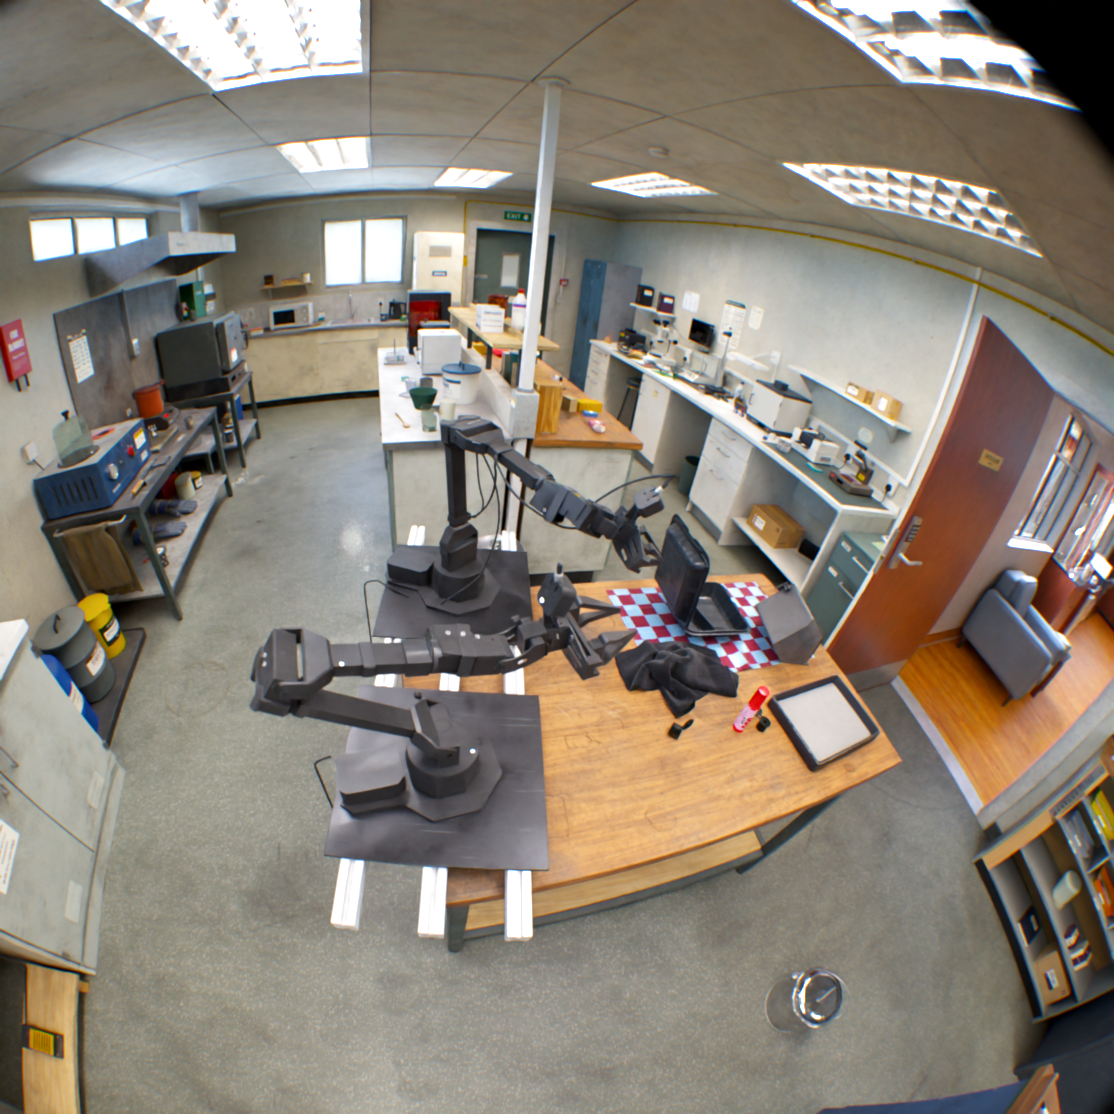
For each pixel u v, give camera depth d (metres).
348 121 1.445
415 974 1.305
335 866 1.554
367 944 1.364
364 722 0.681
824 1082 0.904
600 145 1.728
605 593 1.352
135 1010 1.036
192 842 1.538
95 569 1.956
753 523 2.967
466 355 2.891
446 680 1.039
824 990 1.031
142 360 2.689
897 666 2.182
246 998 1.167
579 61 0.774
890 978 1.137
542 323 5.423
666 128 1.245
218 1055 1.002
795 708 1.063
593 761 0.956
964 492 1.272
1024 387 0.908
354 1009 1.199
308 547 2.916
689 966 1.318
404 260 4.565
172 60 0.484
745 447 2.757
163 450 2.345
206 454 3.177
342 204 3.865
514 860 0.755
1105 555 3.321
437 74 0.953
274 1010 1.155
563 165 2.349
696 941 1.384
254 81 0.812
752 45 0.419
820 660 1.205
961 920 1.225
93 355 2.035
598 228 4.472
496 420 2.222
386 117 1.439
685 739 1.001
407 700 0.986
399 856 0.748
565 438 2.106
